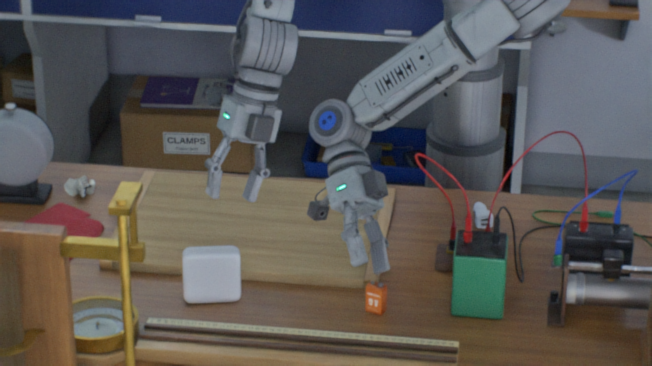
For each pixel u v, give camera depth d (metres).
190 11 3.691
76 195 2.685
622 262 2.312
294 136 4.456
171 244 2.511
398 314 2.368
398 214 2.637
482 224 2.599
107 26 4.430
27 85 4.283
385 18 3.638
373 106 2.406
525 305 2.393
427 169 2.972
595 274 2.434
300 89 4.440
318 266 2.456
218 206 2.622
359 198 2.373
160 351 2.242
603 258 2.314
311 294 2.415
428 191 2.709
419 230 2.591
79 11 3.726
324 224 2.572
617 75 4.304
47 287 1.887
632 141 4.383
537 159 4.443
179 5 3.688
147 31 4.421
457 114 2.878
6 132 2.598
